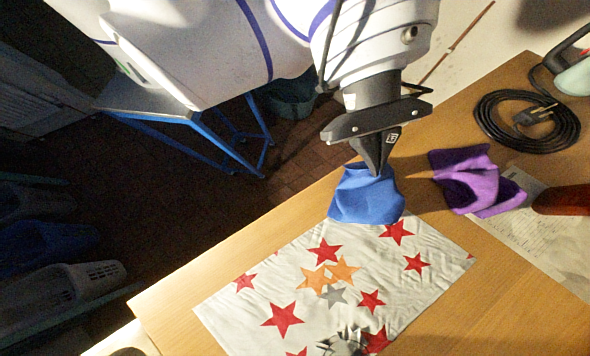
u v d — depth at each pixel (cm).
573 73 36.8
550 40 53.1
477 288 26.5
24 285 83.1
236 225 114.6
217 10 13.2
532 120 34.2
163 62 13.3
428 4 9.3
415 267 27.2
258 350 23.6
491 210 27.6
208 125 139.1
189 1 12.1
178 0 11.7
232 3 13.3
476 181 27.7
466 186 29.0
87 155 129.3
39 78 108.1
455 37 67.2
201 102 17.7
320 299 25.6
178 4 11.9
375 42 10.2
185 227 113.7
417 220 29.5
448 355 23.8
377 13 9.2
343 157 131.5
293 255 27.5
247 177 125.4
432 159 33.2
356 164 32.1
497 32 59.1
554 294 26.3
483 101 37.5
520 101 38.2
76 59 160.2
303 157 131.1
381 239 28.5
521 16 53.4
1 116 108.9
